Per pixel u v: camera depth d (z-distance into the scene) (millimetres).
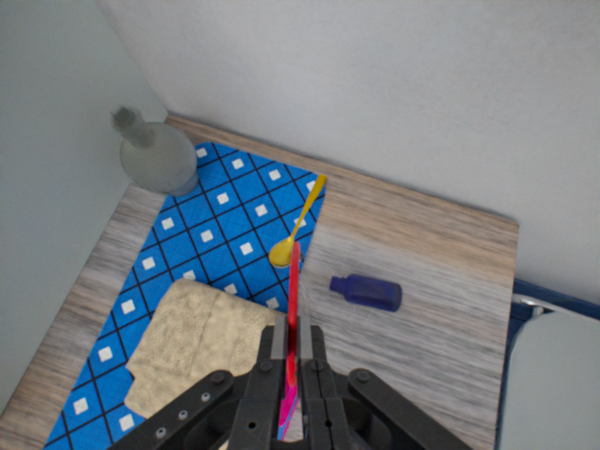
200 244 360
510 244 378
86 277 348
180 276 348
